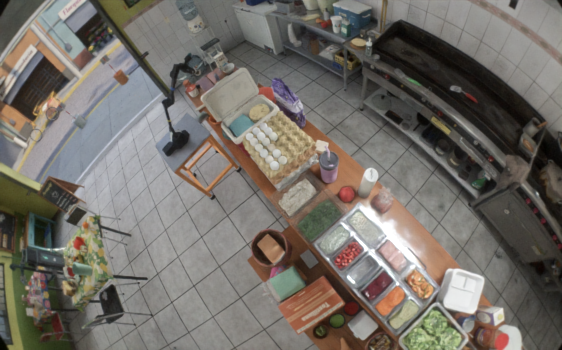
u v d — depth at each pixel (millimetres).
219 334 1767
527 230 1031
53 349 1371
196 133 1842
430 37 1499
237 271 2024
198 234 2270
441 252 922
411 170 2083
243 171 2483
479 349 611
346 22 1773
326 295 989
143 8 2155
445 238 1718
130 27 2234
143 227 2457
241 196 2358
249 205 2296
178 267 2148
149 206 2570
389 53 1627
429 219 1838
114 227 2566
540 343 767
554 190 731
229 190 2418
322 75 2892
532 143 944
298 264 1224
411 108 2165
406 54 1591
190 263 2145
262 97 1285
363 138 2353
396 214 1068
